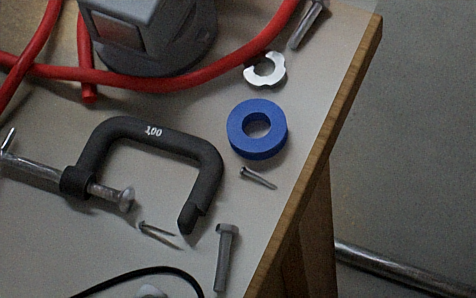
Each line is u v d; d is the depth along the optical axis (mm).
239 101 899
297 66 921
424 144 1867
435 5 2047
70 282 801
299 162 865
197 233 826
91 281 801
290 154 868
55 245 820
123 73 906
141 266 809
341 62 922
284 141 873
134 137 868
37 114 895
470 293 1660
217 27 941
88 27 885
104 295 794
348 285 1712
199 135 881
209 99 900
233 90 905
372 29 943
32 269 807
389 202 1801
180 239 823
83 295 791
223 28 946
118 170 862
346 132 1885
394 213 1789
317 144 875
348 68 919
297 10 956
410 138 1875
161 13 856
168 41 893
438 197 1805
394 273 1689
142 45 872
